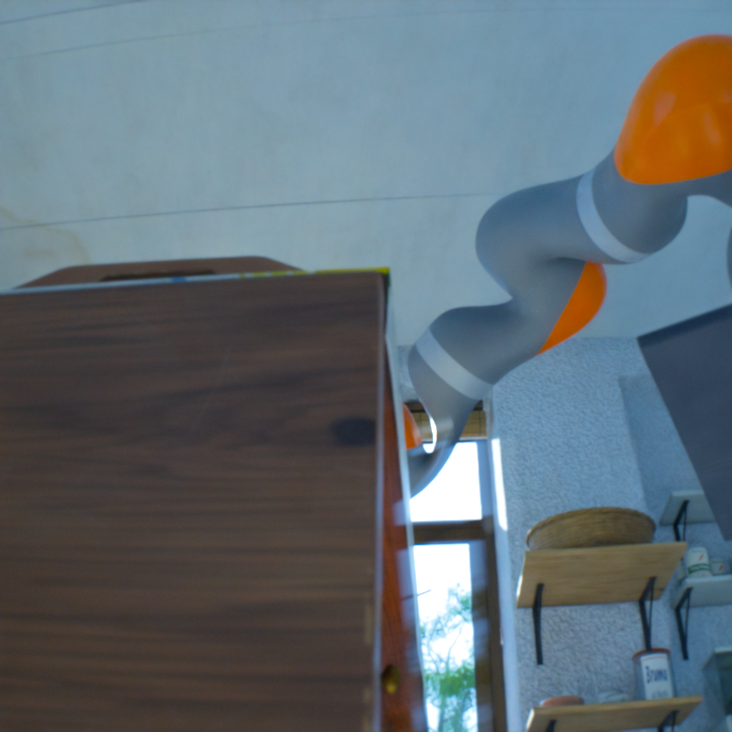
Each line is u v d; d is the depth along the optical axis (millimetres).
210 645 323
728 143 738
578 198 992
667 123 762
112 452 392
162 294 463
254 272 566
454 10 1944
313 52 2052
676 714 1879
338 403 401
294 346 428
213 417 401
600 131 2218
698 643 2347
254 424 396
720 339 516
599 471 2524
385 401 566
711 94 719
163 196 2427
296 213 2468
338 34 2011
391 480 646
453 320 1193
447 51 2042
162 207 2460
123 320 452
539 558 1997
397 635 907
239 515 363
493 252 1133
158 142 2273
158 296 462
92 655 322
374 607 331
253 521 361
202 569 347
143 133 2248
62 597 341
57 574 349
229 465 382
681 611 2423
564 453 2582
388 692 842
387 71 2093
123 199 2434
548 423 2663
